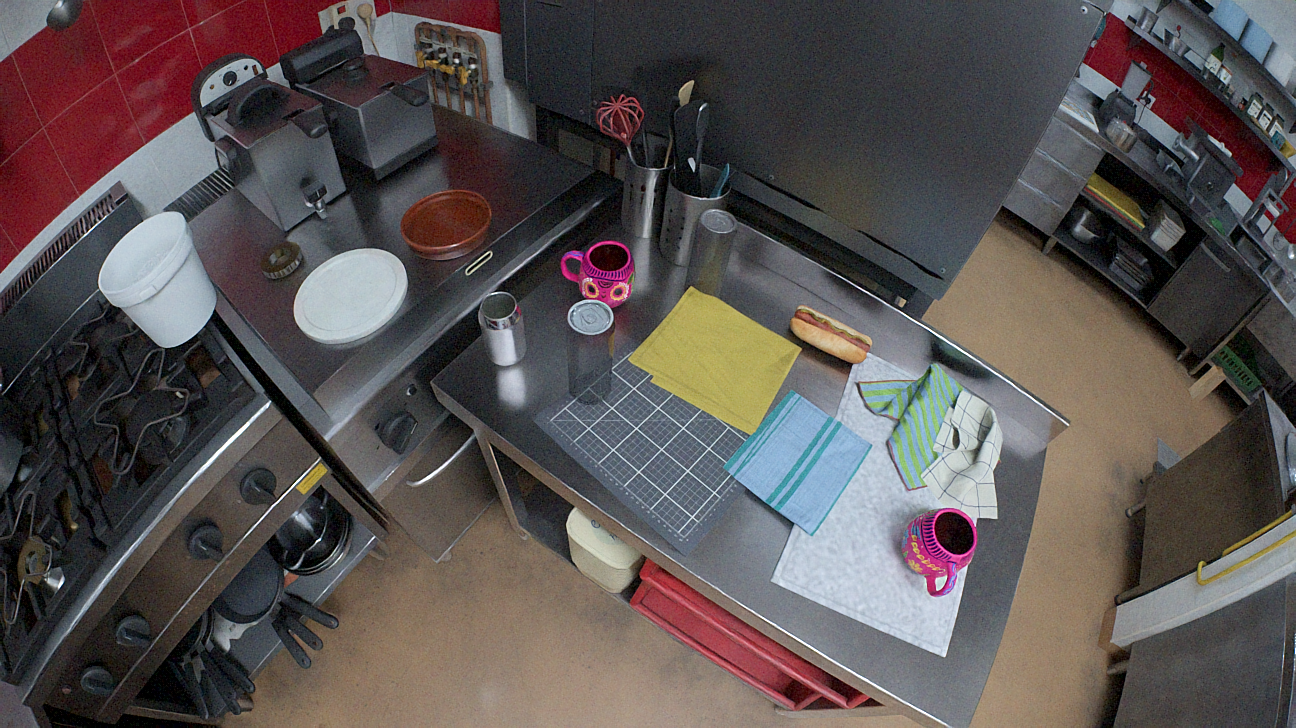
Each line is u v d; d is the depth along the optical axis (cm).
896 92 66.5
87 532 52.5
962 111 62.0
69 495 54.8
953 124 64.2
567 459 76.6
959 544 68.1
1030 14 46.0
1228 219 163.3
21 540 51.6
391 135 92.2
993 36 51.5
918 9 55.5
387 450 90.8
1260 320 162.5
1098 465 178.3
